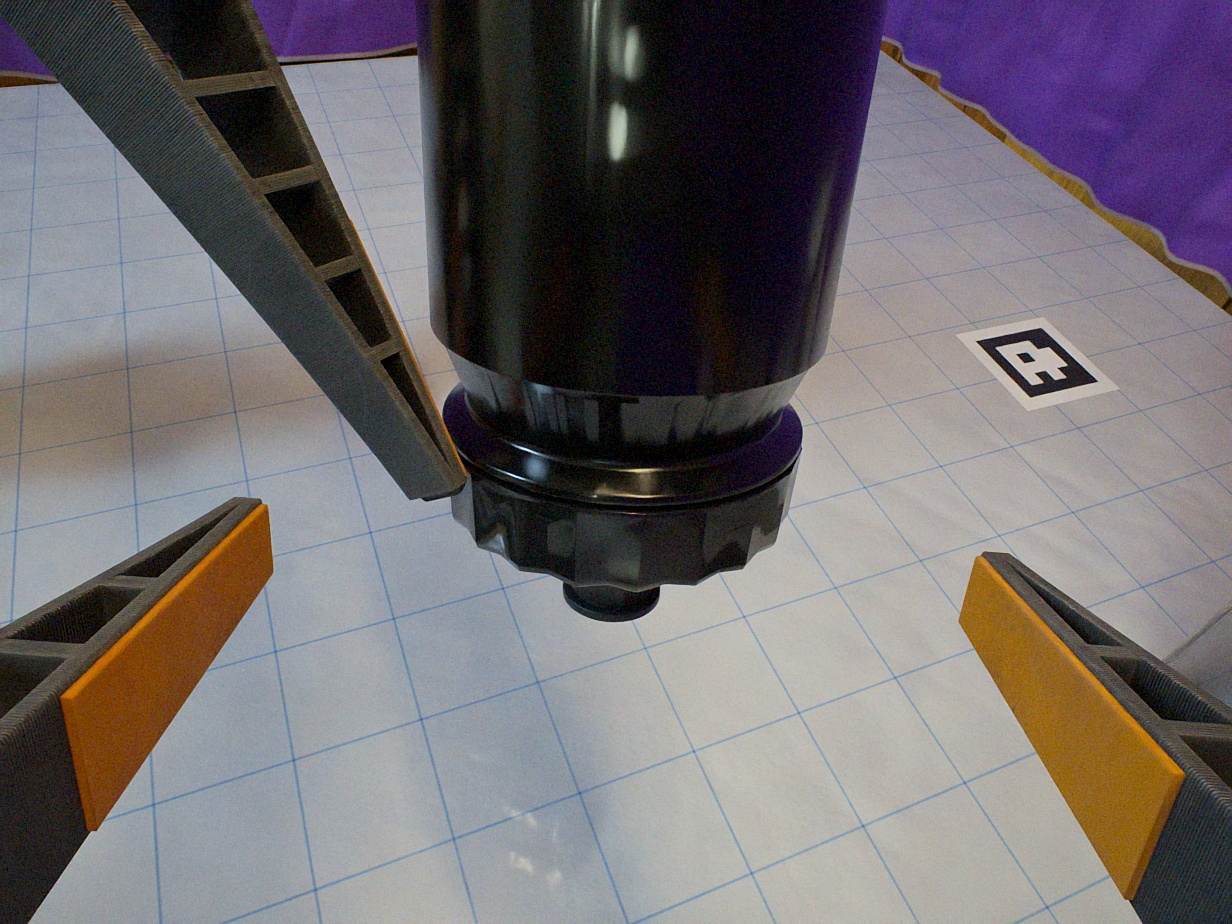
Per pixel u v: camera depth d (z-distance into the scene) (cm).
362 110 72.8
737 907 33.5
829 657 41.3
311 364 14.3
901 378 55.6
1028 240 68.3
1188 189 67.2
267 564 12.3
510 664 39.6
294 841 33.7
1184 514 49.7
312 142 13.3
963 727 39.5
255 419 48.3
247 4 12.7
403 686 38.4
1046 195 73.4
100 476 44.7
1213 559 47.6
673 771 36.9
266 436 47.5
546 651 40.2
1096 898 34.9
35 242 57.1
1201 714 9.0
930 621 43.2
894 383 55.2
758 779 37.0
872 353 57.1
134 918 31.4
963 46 81.8
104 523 42.8
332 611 40.6
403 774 35.8
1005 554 12.3
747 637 41.6
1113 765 8.9
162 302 54.2
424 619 40.7
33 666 8.3
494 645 40.2
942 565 45.7
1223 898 7.4
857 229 67.1
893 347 57.7
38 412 47.2
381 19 78.0
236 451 46.6
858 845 35.5
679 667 40.2
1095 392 56.4
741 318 12.8
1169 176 68.0
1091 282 65.1
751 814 35.9
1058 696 10.0
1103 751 9.0
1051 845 36.2
